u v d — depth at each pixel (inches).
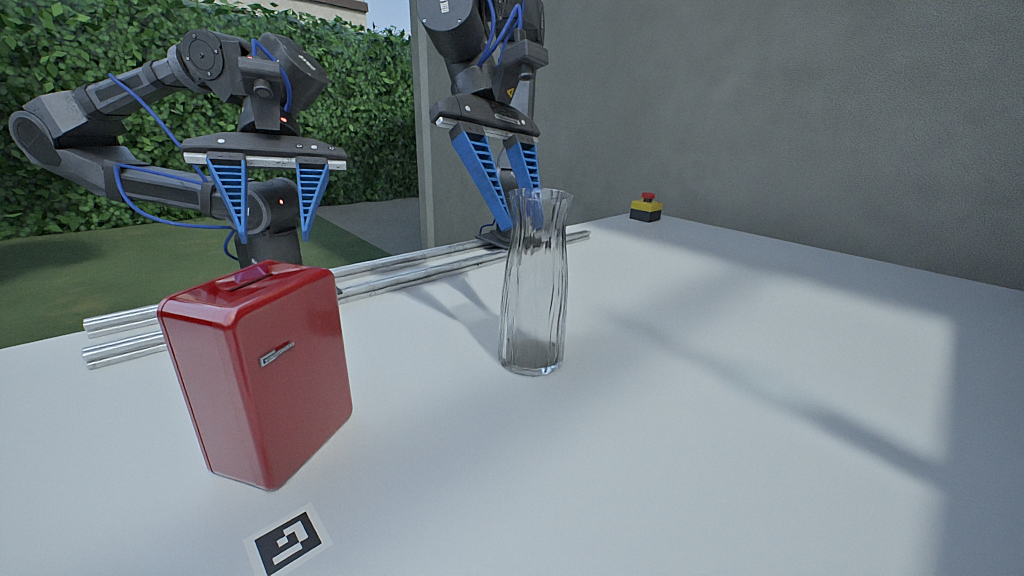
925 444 15.60
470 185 87.39
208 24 137.24
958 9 34.06
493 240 34.56
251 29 145.27
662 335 22.64
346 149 177.66
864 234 41.87
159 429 14.52
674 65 51.48
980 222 35.94
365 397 16.63
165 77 19.25
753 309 26.44
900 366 20.77
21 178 120.14
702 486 13.31
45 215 124.63
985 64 33.71
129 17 124.45
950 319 26.41
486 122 17.76
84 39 118.51
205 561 10.43
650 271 32.26
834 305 27.66
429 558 10.76
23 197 121.30
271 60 17.54
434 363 19.11
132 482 12.47
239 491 12.35
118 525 11.20
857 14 38.48
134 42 126.34
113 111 20.53
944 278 34.00
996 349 22.92
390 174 195.44
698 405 17.14
